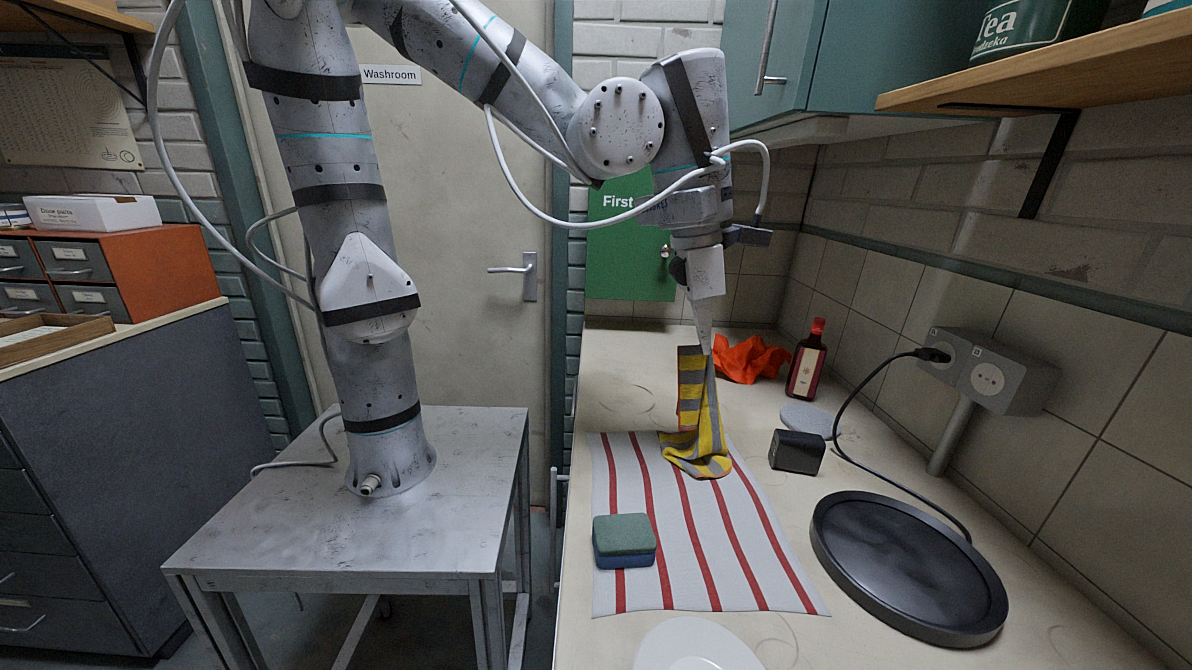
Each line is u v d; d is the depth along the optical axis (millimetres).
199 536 576
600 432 664
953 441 565
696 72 411
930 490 564
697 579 424
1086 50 292
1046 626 389
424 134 1087
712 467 587
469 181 1130
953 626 369
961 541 452
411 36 450
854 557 439
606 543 428
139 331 932
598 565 429
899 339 697
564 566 435
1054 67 314
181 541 1056
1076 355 439
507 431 845
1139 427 384
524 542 1048
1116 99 397
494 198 1145
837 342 873
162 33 374
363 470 657
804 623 386
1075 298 449
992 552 469
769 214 1059
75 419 821
